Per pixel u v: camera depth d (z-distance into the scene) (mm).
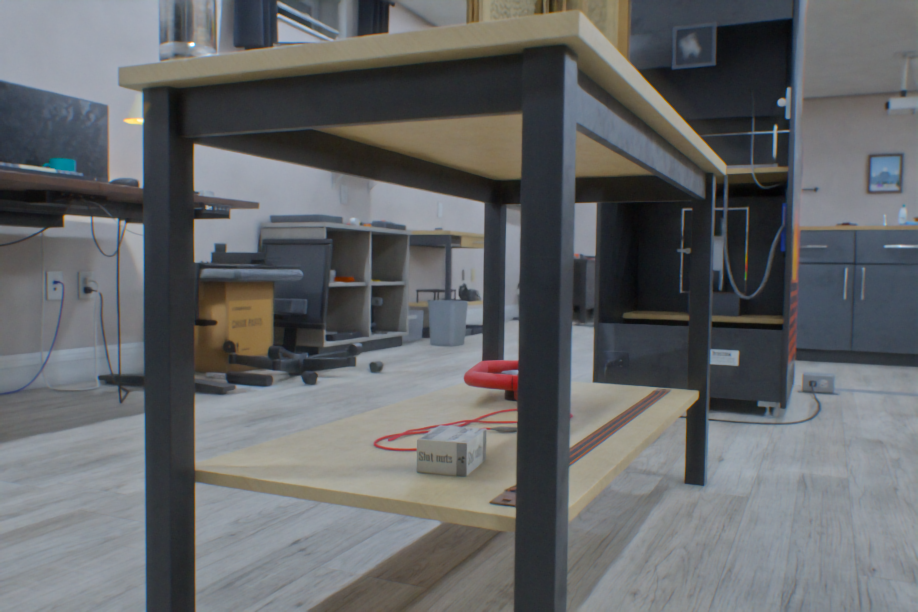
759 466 2039
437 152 1551
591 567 1331
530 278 816
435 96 869
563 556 844
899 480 1919
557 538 822
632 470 1980
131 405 2792
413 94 880
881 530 1543
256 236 4336
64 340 3265
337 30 5076
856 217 8388
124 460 2011
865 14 5759
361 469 1081
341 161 1385
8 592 1198
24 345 3103
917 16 5788
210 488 1769
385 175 1523
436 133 1332
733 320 3087
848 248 4339
